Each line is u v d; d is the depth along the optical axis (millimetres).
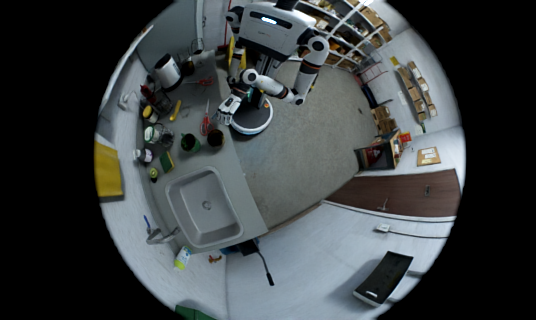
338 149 1971
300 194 1634
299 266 675
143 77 267
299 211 1600
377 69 2139
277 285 514
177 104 452
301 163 1691
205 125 519
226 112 421
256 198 1435
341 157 1976
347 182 1955
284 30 280
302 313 211
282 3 167
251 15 221
